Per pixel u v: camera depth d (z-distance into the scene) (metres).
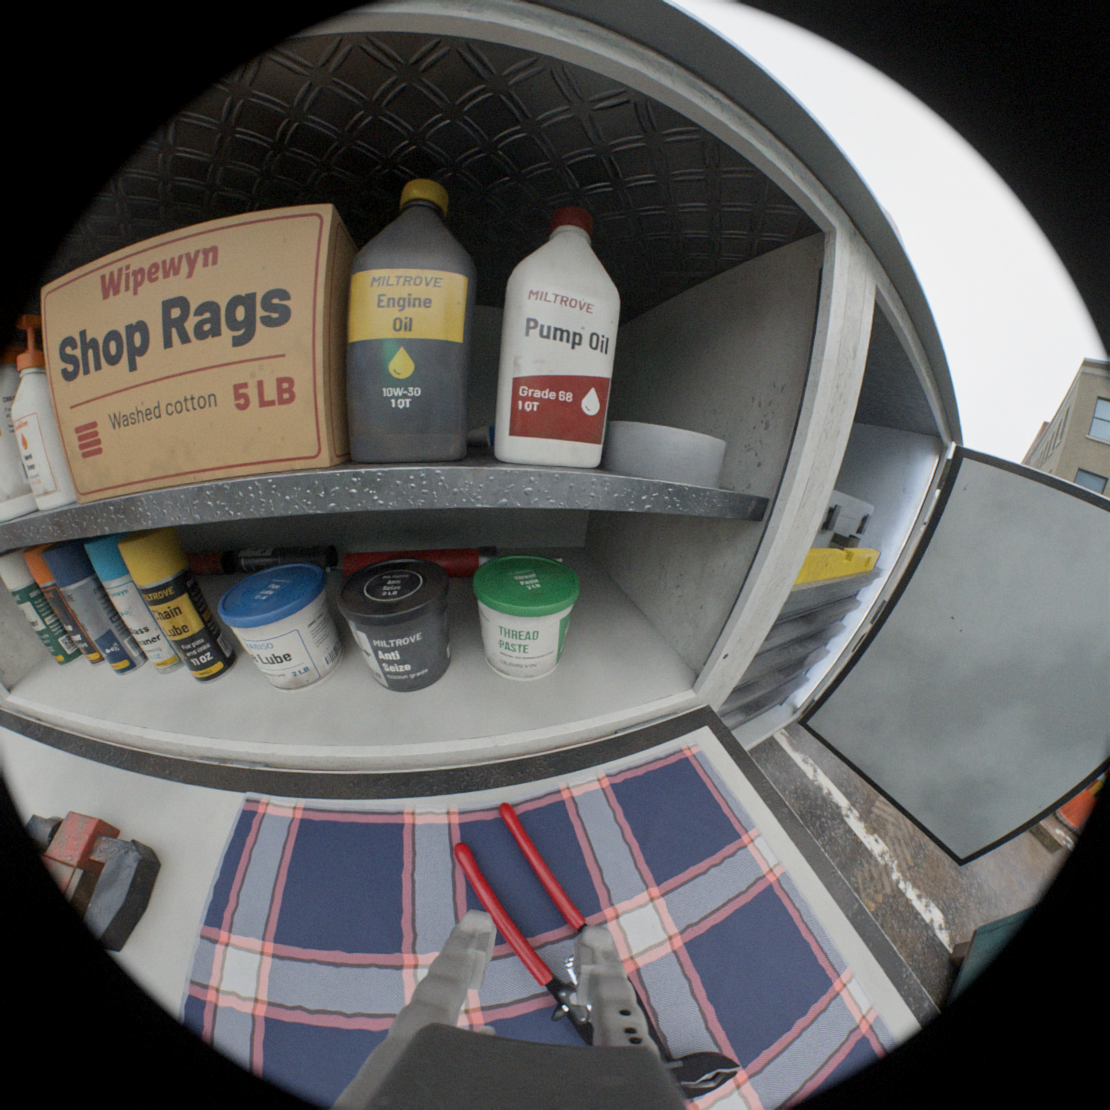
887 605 0.527
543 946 0.099
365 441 0.174
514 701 0.292
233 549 0.456
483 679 0.314
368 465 0.179
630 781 0.218
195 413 0.108
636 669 0.353
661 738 0.262
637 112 0.064
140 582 0.133
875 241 0.086
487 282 0.330
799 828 0.157
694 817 0.183
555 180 0.135
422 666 0.272
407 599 0.250
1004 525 0.239
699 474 0.225
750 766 0.224
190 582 0.184
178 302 0.067
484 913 0.084
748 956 0.078
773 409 0.218
